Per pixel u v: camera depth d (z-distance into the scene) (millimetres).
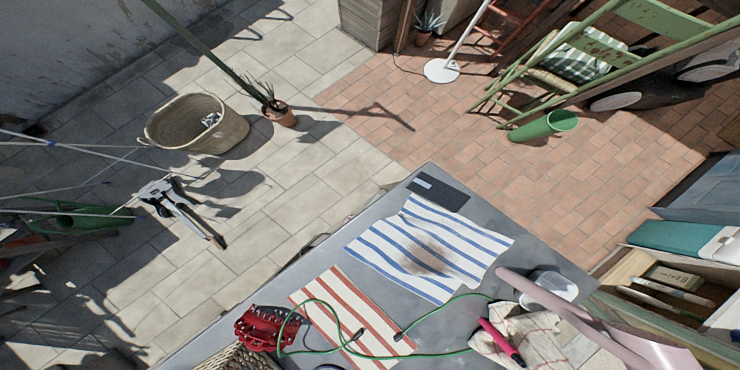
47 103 1189
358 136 1197
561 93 1223
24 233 896
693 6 1297
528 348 237
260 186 1159
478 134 1193
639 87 1000
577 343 1040
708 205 937
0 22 875
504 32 1281
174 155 1187
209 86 1243
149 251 1114
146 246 1118
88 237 1008
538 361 220
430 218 324
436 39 1276
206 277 1094
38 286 1084
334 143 1192
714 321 680
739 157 1031
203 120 1067
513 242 321
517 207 1135
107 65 1215
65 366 1041
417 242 321
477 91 1228
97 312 1074
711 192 979
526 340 245
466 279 296
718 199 935
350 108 1219
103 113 1225
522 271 315
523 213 1131
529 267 316
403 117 1209
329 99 1228
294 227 1128
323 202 1146
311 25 1295
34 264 1109
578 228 1118
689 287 861
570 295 292
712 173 1048
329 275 314
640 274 993
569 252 1104
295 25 1297
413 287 312
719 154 1142
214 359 281
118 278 1096
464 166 1167
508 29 1283
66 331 1063
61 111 1228
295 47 1276
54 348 1053
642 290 983
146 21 1161
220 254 1112
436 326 306
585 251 1104
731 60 892
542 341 235
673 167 1160
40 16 925
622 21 1287
